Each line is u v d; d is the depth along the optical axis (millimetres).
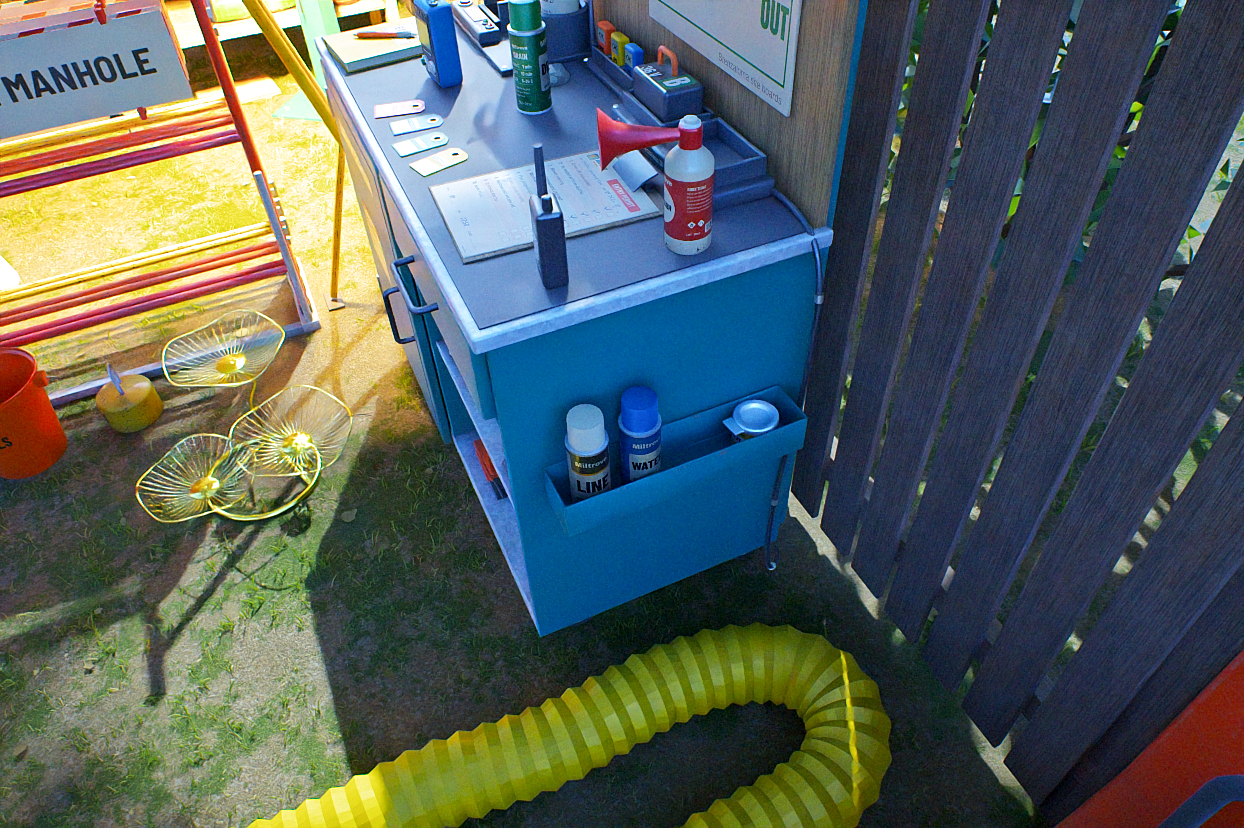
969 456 1316
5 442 2006
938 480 1410
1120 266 959
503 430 1233
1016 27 986
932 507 1450
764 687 1544
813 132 1163
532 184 1336
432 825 1403
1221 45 781
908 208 1265
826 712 1480
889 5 1163
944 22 1084
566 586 1554
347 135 1754
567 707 1496
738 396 1410
